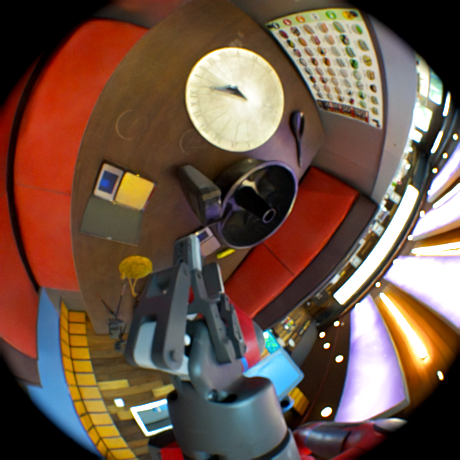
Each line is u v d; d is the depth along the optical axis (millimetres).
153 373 1103
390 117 129
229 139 283
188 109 202
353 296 4478
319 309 5929
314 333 4924
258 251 1059
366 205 599
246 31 105
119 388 685
